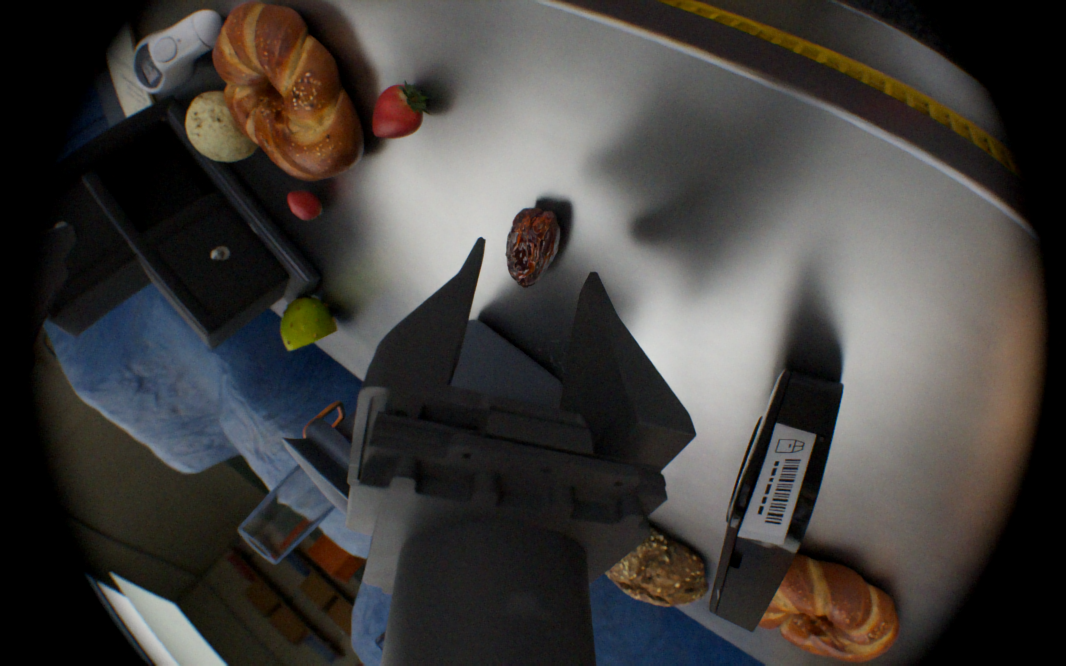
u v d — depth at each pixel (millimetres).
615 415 138
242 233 414
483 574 104
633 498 117
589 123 169
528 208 206
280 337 748
